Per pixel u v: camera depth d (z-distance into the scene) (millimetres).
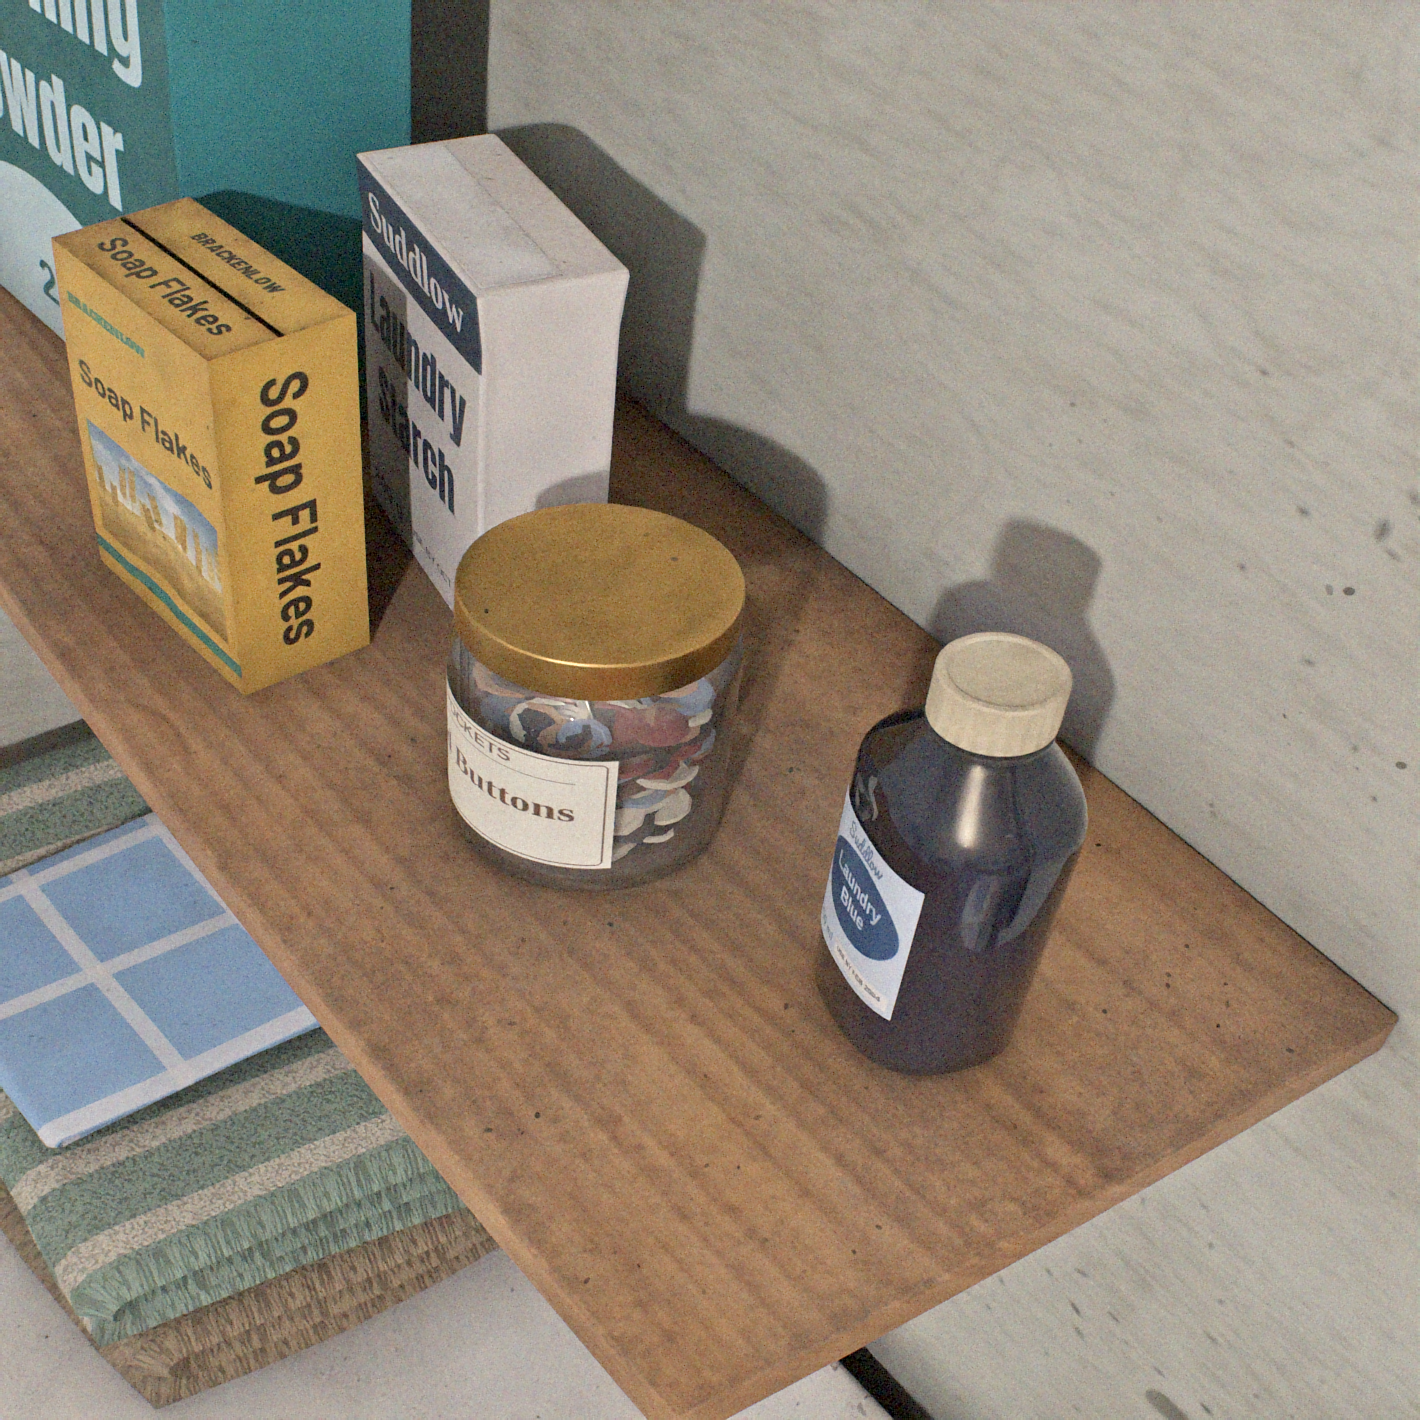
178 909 925
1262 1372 703
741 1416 919
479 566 539
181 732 621
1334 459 505
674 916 580
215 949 909
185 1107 862
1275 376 509
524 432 596
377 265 628
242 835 590
